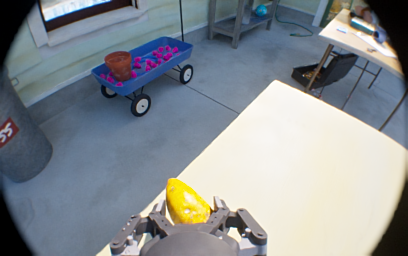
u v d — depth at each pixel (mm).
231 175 357
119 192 1077
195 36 2416
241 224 194
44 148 1132
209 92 1771
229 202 321
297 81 1970
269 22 2951
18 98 917
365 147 418
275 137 427
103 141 1324
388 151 411
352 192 337
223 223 180
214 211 239
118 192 1077
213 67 2089
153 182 1133
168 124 1466
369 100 1854
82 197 1038
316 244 275
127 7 1605
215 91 1785
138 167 1197
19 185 1039
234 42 2382
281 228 293
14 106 859
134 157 1247
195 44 2486
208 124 1485
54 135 1336
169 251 102
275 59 2310
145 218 197
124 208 1016
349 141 429
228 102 1682
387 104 1840
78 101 1602
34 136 1035
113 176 1144
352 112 1687
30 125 1004
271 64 2211
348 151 407
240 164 374
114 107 1573
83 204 1011
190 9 2109
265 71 2088
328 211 312
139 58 1590
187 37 2308
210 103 1662
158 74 1470
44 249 816
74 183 1092
